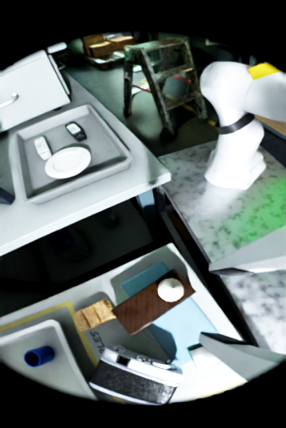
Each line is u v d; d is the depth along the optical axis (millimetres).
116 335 293
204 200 615
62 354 283
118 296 324
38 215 437
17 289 703
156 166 459
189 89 1820
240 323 902
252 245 115
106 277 344
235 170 554
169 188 658
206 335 127
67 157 473
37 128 591
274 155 1399
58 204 444
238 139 446
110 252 1043
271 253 97
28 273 950
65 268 1032
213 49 1515
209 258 523
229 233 549
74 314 304
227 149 494
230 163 533
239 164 529
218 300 976
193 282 319
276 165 644
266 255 100
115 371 225
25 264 973
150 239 1047
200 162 696
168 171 446
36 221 429
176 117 1788
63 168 454
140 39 3251
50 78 541
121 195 440
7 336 290
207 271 1060
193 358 255
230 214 578
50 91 579
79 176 474
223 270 139
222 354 101
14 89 519
